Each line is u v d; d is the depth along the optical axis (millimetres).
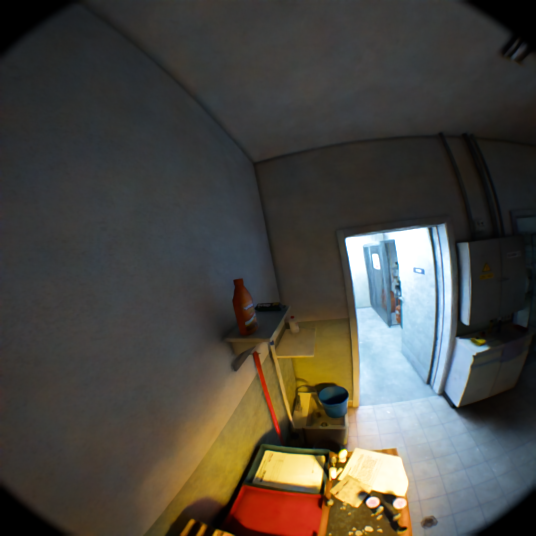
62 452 107
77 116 215
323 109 914
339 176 1417
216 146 903
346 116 984
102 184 319
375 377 2000
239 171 1204
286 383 1415
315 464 542
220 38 347
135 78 331
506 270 943
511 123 551
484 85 351
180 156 602
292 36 365
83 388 213
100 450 171
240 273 976
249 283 1069
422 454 748
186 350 508
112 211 349
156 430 312
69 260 251
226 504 338
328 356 1625
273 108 885
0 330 113
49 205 209
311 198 1504
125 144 367
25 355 140
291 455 620
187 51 382
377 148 1289
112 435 213
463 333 1245
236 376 734
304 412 1393
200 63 469
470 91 458
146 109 415
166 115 512
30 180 165
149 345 393
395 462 435
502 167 919
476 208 1104
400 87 629
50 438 107
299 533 190
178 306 520
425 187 1228
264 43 402
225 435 537
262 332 704
